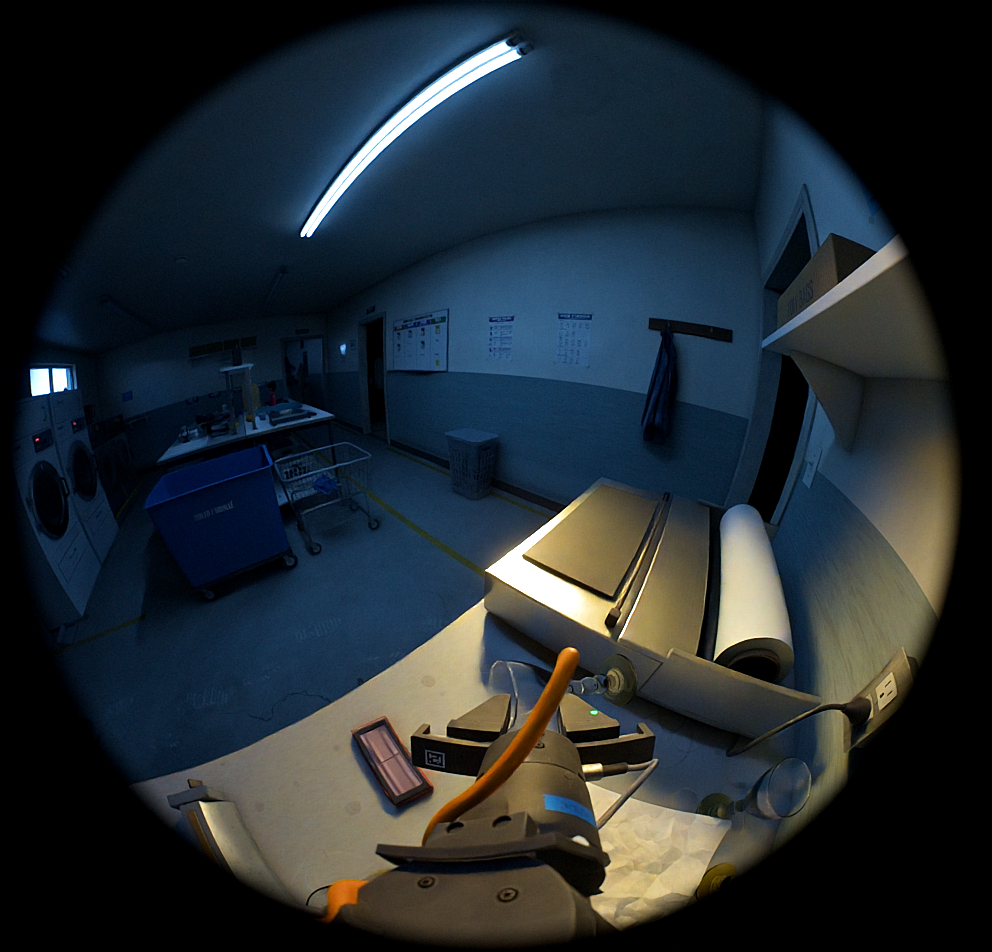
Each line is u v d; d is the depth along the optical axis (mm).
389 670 343
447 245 2392
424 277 2855
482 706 172
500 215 1724
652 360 1639
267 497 1369
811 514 380
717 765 146
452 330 2809
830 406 263
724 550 427
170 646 728
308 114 359
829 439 338
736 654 214
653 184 920
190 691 581
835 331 135
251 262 1754
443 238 2203
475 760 108
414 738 118
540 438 2475
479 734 124
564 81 322
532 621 388
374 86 317
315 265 2401
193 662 734
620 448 1996
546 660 373
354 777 178
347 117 471
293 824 88
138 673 440
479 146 852
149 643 648
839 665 113
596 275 1678
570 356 2053
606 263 1590
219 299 2377
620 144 662
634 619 310
